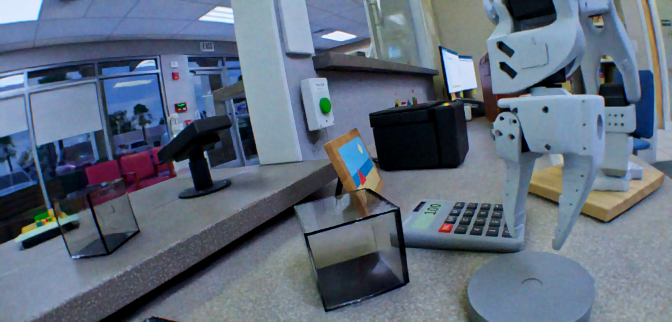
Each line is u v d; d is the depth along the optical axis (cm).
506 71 17.2
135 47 381.5
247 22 62.4
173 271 27.3
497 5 16.6
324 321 22.1
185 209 41.4
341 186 50.7
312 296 25.9
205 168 52.3
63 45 271.0
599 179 28.0
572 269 17.9
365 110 97.6
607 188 27.3
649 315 11.5
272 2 59.2
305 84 63.9
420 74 166.2
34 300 15.3
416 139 61.6
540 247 24.9
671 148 201.9
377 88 108.7
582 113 12.8
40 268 22.4
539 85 15.5
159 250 26.4
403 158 64.2
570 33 12.9
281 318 23.1
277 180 50.3
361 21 630.8
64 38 257.7
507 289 18.5
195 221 34.6
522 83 16.0
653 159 185.6
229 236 35.0
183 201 47.0
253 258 35.5
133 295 22.6
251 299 26.5
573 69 14.7
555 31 13.5
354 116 90.3
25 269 21.9
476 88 251.1
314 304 24.6
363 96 97.2
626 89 22.8
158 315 24.1
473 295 19.1
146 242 29.0
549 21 16.3
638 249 18.2
